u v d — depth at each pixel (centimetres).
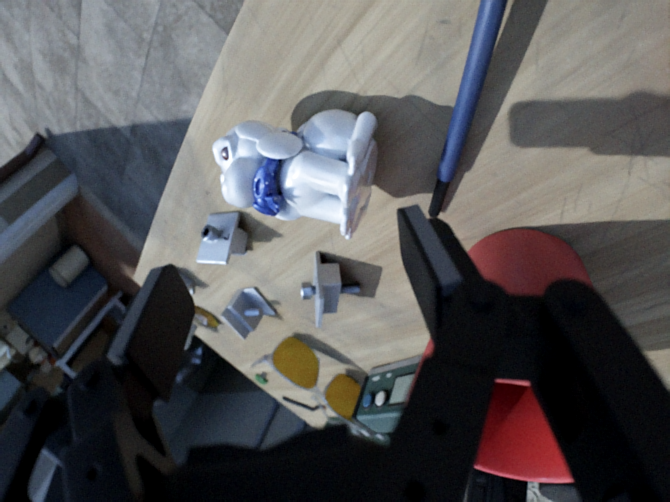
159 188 173.5
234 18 95.1
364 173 15.6
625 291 16.9
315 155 15.1
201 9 97.1
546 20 11.3
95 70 134.9
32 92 170.2
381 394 29.9
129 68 125.8
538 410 17.3
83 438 5.2
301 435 5.4
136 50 118.2
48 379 455.1
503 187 16.6
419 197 19.2
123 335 8.2
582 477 5.1
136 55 119.8
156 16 104.8
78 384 6.7
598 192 14.4
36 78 159.2
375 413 29.4
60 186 202.3
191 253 36.0
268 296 34.6
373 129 15.0
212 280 38.0
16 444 5.8
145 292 9.5
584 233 16.1
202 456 5.4
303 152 15.2
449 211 18.9
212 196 27.6
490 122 14.8
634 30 10.0
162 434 8.1
